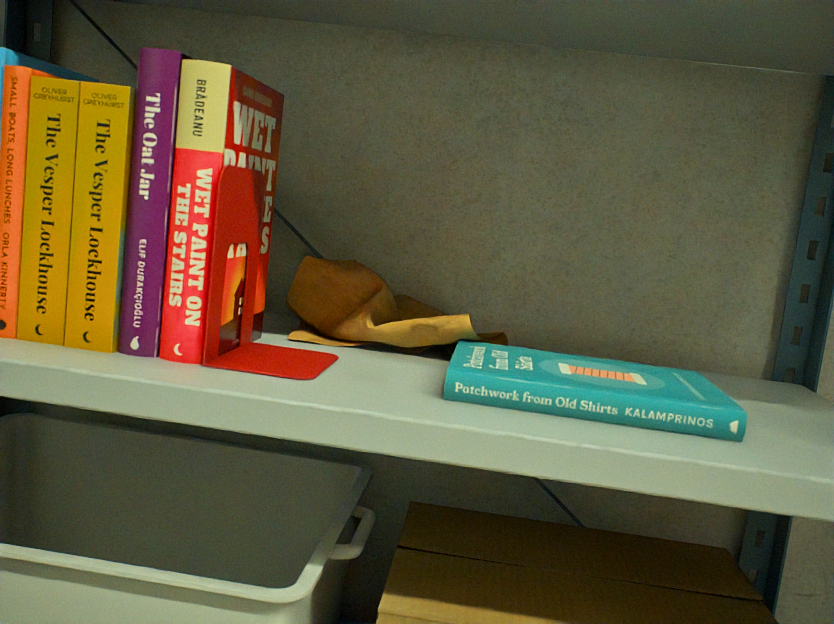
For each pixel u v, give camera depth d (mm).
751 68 928
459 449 574
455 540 822
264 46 984
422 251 993
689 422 622
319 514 960
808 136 930
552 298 983
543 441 567
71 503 990
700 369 974
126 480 981
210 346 664
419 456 578
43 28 989
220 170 645
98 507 987
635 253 966
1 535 966
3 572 654
